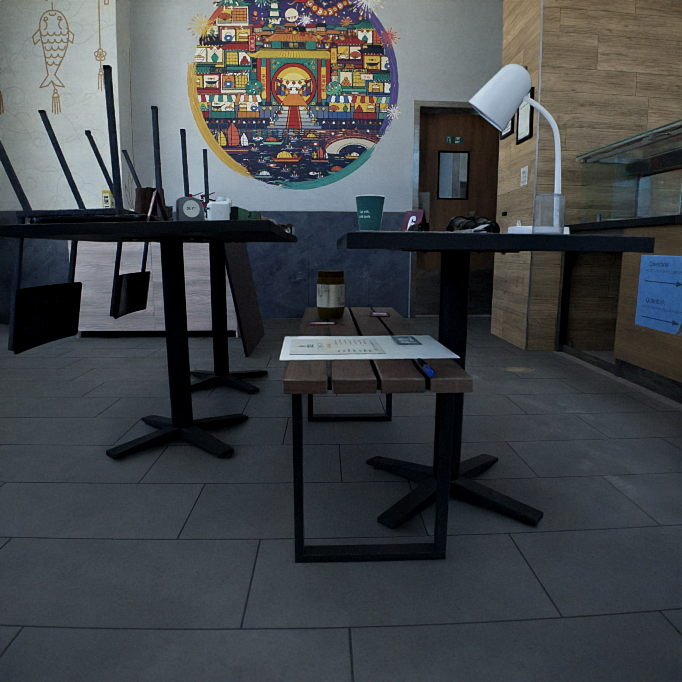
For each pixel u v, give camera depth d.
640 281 2.544
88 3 4.268
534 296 3.484
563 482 1.515
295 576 1.074
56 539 1.189
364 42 4.752
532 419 2.093
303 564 1.116
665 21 3.187
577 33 3.183
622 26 3.185
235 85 4.775
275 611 0.964
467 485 1.392
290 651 0.863
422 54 4.793
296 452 1.074
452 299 1.327
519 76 1.194
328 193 4.993
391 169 4.976
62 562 1.100
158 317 3.942
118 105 4.437
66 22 4.288
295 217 5.010
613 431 1.945
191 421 1.847
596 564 1.105
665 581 1.036
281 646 0.875
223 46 4.705
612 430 1.956
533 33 3.297
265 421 2.063
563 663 0.829
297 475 1.083
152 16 4.627
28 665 0.808
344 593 1.019
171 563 1.111
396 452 1.752
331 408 2.238
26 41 4.299
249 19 4.671
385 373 0.989
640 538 1.203
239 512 1.340
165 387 2.559
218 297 2.518
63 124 4.444
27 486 1.458
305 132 4.880
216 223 1.379
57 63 4.347
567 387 2.587
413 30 4.750
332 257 5.095
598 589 1.019
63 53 4.334
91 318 3.921
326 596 1.010
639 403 2.306
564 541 1.200
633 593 1.003
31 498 1.387
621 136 3.313
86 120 4.447
